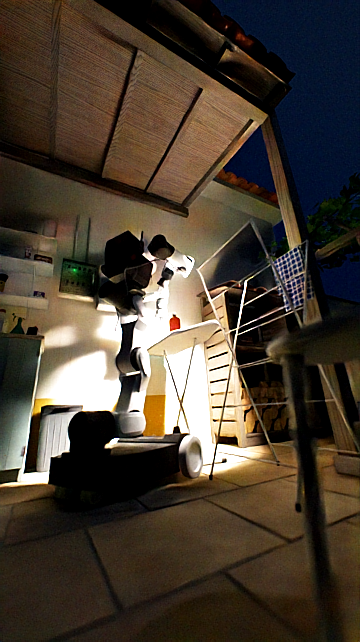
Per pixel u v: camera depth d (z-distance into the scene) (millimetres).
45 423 1764
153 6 1575
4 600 511
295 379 450
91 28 1741
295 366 456
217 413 2546
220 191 3760
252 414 2432
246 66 1944
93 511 953
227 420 2450
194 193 3200
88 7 1475
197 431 2543
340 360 581
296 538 681
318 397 2847
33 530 821
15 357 1642
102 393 2245
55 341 2207
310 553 380
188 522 815
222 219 3866
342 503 891
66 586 543
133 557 636
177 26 1725
